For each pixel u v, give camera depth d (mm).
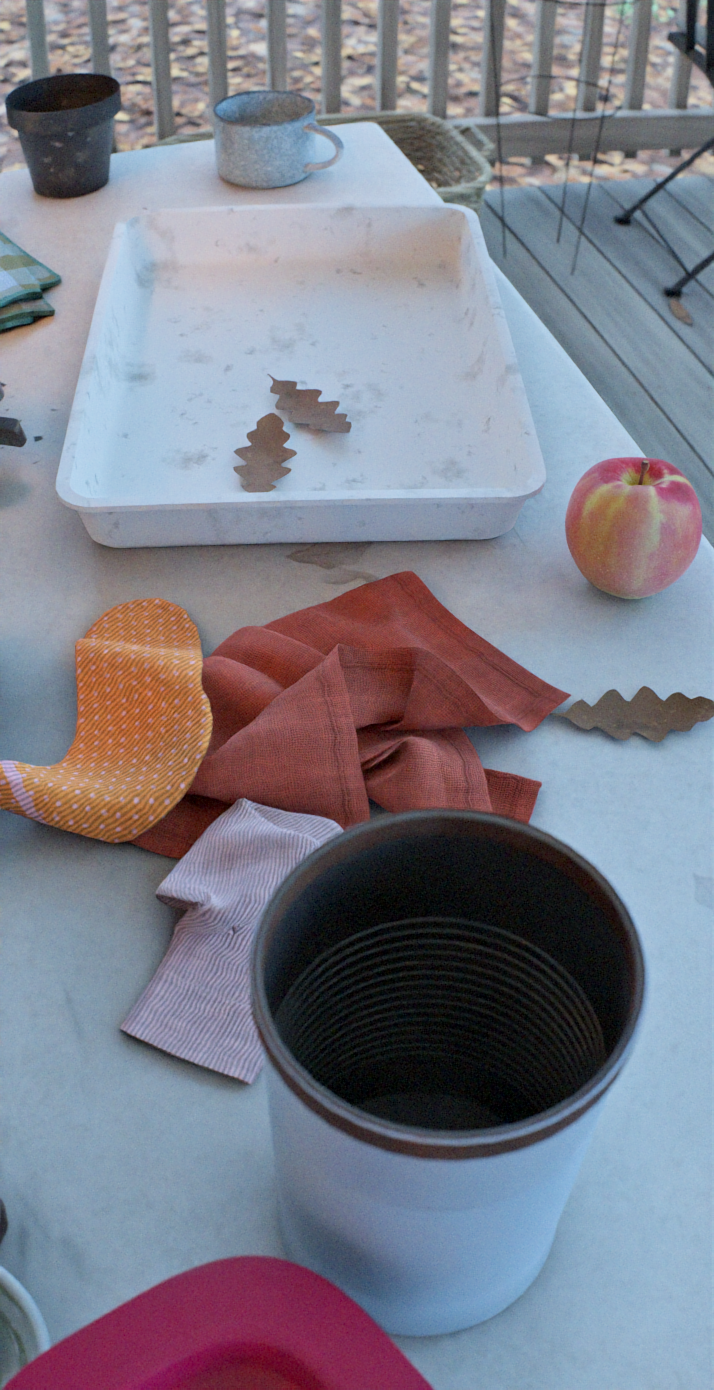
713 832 617
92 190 1089
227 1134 510
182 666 644
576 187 2772
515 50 5101
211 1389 369
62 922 579
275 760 614
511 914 417
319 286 962
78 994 554
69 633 707
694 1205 486
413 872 409
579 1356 443
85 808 598
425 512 735
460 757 633
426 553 754
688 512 682
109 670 651
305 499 715
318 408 845
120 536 741
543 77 2579
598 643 704
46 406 857
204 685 646
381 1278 408
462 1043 486
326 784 616
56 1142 505
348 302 945
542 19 2477
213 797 612
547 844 384
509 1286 438
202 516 730
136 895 591
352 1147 339
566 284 2450
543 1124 321
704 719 659
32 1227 478
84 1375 355
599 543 688
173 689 638
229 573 741
